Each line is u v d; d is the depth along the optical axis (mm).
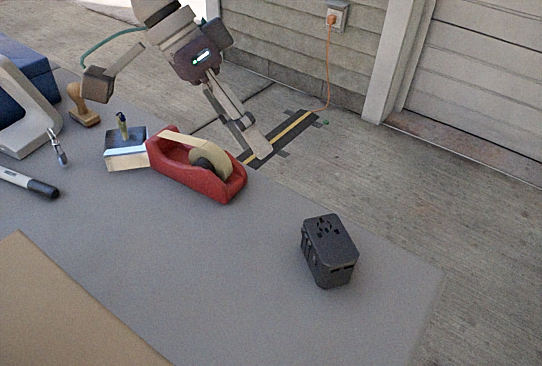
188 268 441
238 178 532
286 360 369
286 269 448
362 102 2060
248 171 578
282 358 370
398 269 458
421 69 1975
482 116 1913
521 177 1768
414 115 2128
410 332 398
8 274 416
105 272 430
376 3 1698
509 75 1723
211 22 307
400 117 2103
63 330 374
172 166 530
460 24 1733
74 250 449
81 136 619
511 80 1730
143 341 373
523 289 1293
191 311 401
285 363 367
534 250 1431
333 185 1646
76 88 600
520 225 1529
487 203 1618
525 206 1617
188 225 490
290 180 1654
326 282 419
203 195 533
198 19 3061
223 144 1822
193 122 1947
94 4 3266
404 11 1615
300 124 1979
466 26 1721
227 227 491
